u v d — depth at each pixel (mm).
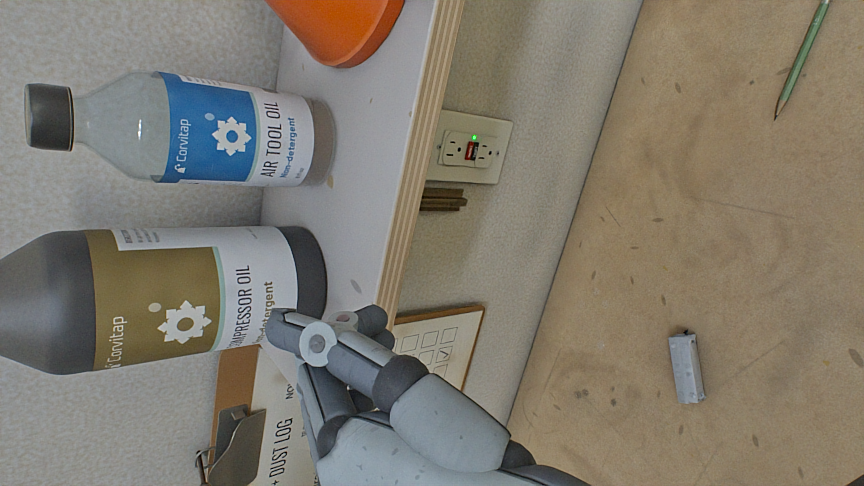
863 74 463
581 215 690
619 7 595
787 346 516
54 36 292
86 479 406
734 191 547
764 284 529
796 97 502
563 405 724
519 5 500
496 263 634
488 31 488
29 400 358
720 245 560
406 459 135
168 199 365
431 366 608
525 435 779
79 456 395
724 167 554
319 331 161
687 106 580
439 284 582
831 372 490
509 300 683
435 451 134
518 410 787
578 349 702
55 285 240
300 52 348
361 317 202
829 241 487
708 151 565
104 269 253
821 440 498
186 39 334
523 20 510
